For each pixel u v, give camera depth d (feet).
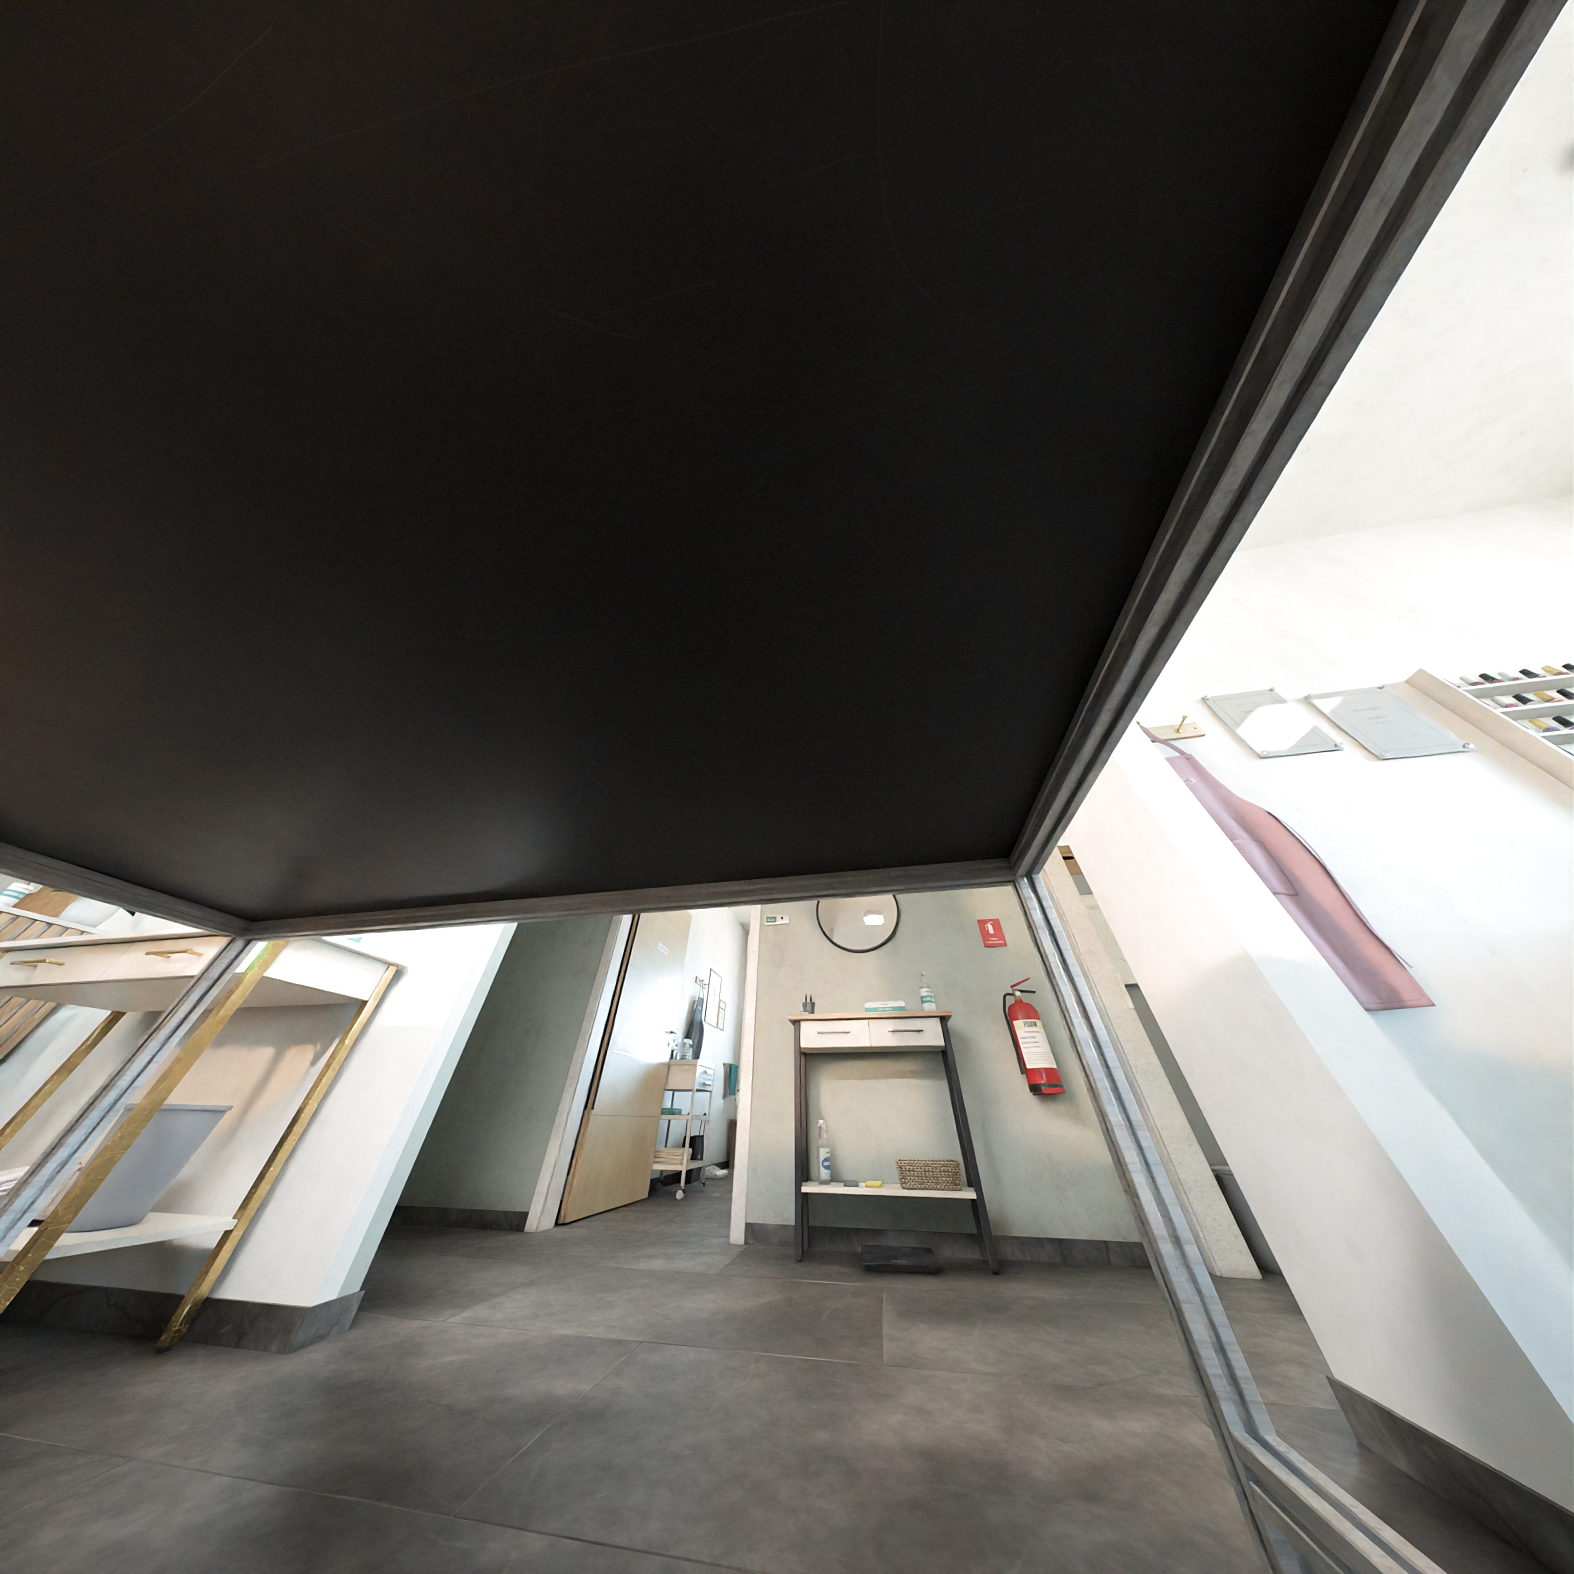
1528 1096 2.808
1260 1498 1.134
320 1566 1.664
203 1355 3.119
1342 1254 2.396
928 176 0.695
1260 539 7.123
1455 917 3.490
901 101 0.644
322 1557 1.698
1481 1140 2.729
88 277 0.786
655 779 1.928
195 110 0.655
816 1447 2.301
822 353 0.856
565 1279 4.682
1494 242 4.719
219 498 1.066
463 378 0.889
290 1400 2.635
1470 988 3.198
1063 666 1.434
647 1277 4.769
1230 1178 5.678
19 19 0.601
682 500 1.060
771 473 1.015
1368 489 6.553
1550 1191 2.556
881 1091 6.926
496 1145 7.486
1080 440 0.961
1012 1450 2.296
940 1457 2.242
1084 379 0.882
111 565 1.198
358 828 2.277
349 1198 3.725
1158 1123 5.896
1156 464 0.994
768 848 2.406
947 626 1.323
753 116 0.655
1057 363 0.864
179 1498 1.953
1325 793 4.347
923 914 8.638
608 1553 1.726
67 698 1.583
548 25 0.601
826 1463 2.194
